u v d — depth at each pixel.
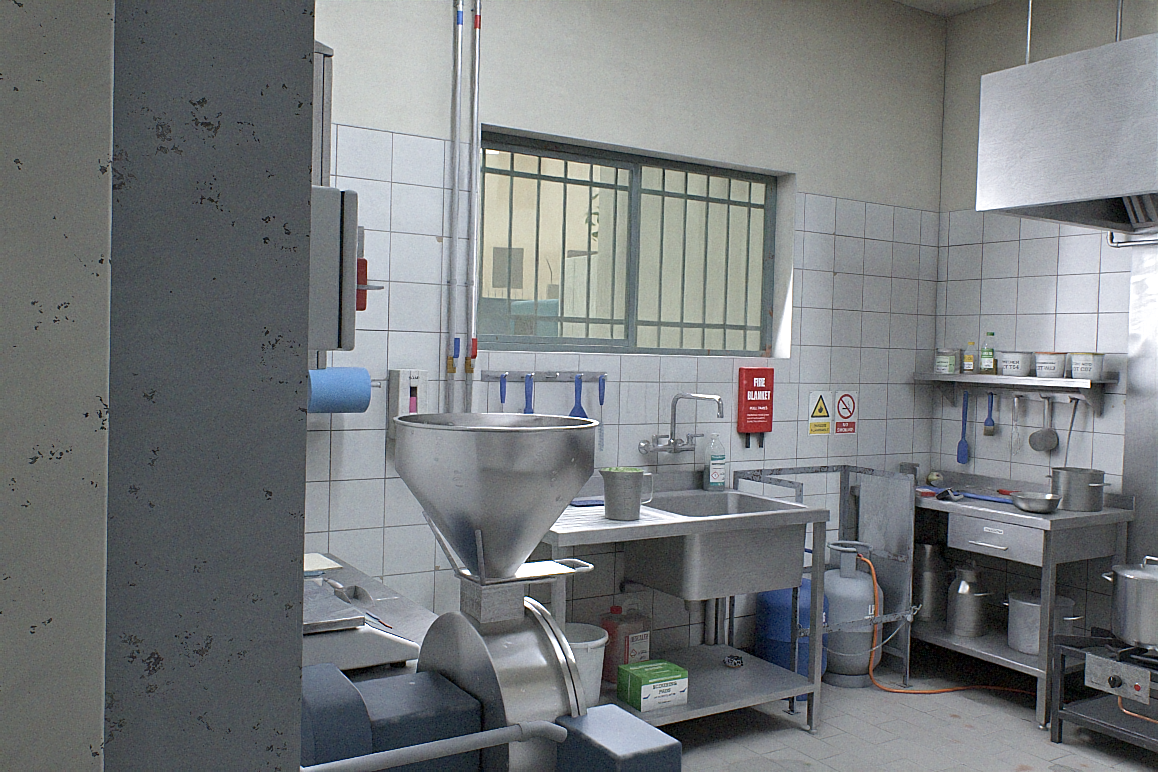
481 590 1.397
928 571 4.699
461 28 3.603
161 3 0.775
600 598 4.092
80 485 0.714
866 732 3.934
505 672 1.330
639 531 3.392
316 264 0.973
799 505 3.956
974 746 3.822
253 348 0.822
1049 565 3.978
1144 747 3.588
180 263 0.789
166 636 0.794
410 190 3.587
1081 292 4.476
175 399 0.791
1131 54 3.234
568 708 1.342
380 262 3.537
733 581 3.703
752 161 4.443
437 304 3.659
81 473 0.714
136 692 0.784
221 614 0.816
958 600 4.482
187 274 0.792
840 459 4.805
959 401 5.012
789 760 3.641
